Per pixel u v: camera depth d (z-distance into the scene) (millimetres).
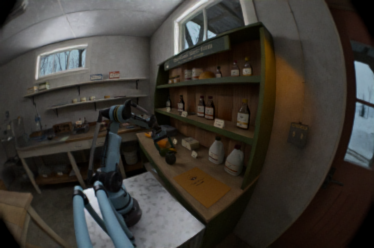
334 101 237
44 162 1185
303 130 381
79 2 493
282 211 469
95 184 152
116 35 1650
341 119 208
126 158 1827
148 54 2105
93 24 1062
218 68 728
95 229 257
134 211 368
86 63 1487
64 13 501
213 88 908
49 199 757
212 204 458
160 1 953
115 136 368
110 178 302
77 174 1210
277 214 496
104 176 304
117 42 1708
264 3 376
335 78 207
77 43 1259
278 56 457
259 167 585
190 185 599
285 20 331
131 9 1015
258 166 564
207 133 1045
